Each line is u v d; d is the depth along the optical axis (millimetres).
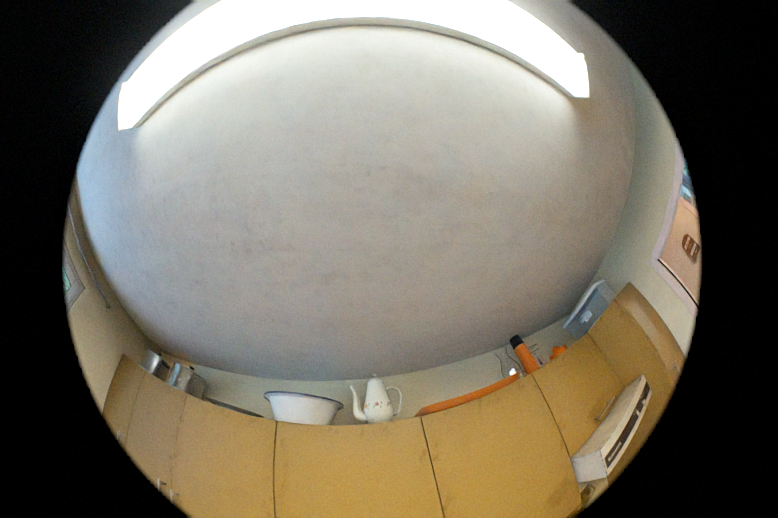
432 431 382
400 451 337
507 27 88
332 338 585
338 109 242
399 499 205
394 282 473
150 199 212
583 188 366
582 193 377
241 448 264
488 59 183
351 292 473
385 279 463
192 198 262
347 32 150
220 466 171
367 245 402
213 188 267
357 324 553
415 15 114
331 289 459
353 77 210
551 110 233
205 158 227
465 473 247
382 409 534
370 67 202
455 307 575
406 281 476
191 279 375
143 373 272
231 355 629
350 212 354
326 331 558
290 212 334
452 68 205
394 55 190
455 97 242
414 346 685
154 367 396
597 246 569
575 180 349
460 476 242
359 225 373
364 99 237
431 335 654
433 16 110
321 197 329
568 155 303
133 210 195
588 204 406
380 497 212
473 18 95
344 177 314
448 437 358
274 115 225
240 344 575
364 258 420
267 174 283
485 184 350
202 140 204
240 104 192
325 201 334
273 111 220
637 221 344
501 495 143
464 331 684
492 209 387
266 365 686
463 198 365
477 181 345
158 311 427
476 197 366
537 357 723
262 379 768
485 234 425
